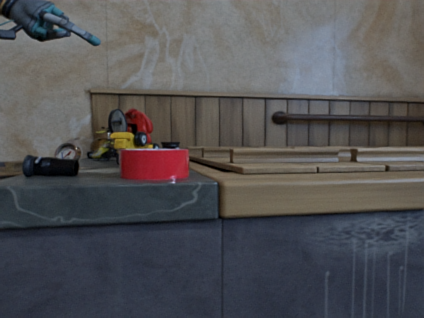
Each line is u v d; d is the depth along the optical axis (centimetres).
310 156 70.8
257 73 149.2
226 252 47.1
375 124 161.4
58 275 42.8
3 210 40.0
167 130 141.9
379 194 50.0
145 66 139.5
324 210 48.4
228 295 47.6
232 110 146.9
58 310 43.1
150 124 116.6
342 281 51.1
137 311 45.1
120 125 76.6
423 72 166.1
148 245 44.8
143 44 138.7
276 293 49.0
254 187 46.0
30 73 131.0
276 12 149.1
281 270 48.9
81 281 43.4
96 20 134.5
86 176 52.3
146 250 44.8
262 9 147.7
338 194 48.6
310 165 61.1
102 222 42.4
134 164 47.5
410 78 164.8
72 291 43.3
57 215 41.3
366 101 159.6
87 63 134.9
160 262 45.3
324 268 50.3
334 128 157.2
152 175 47.3
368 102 159.9
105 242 43.7
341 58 156.8
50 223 41.2
